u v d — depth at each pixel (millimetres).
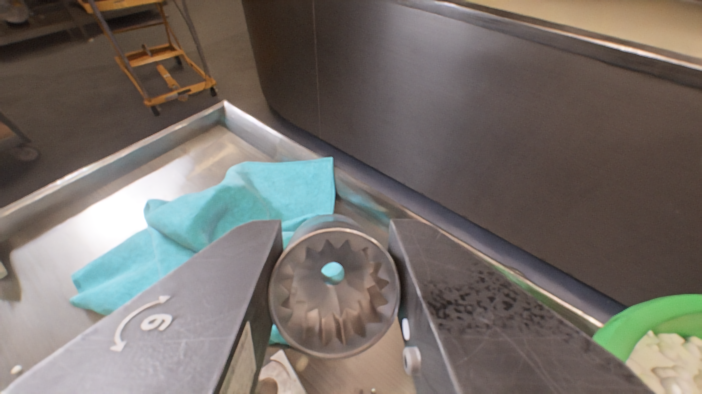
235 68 2263
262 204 309
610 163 751
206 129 419
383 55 971
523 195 969
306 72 1261
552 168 853
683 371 114
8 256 282
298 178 364
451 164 1078
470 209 1159
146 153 366
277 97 1546
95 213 319
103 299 243
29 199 295
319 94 1297
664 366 116
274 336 228
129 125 1740
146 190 344
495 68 781
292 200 342
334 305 100
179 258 249
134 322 57
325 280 104
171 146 389
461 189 1123
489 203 1080
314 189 353
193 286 67
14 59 2210
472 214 1169
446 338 55
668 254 801
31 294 260
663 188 713
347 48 1045
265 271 77
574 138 767
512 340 55
